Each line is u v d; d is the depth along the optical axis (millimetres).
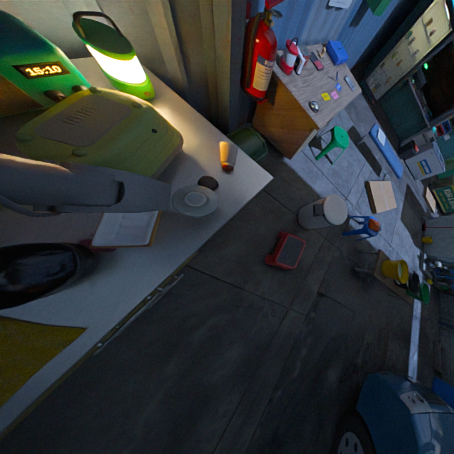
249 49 686
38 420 623
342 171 2330
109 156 315
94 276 353
